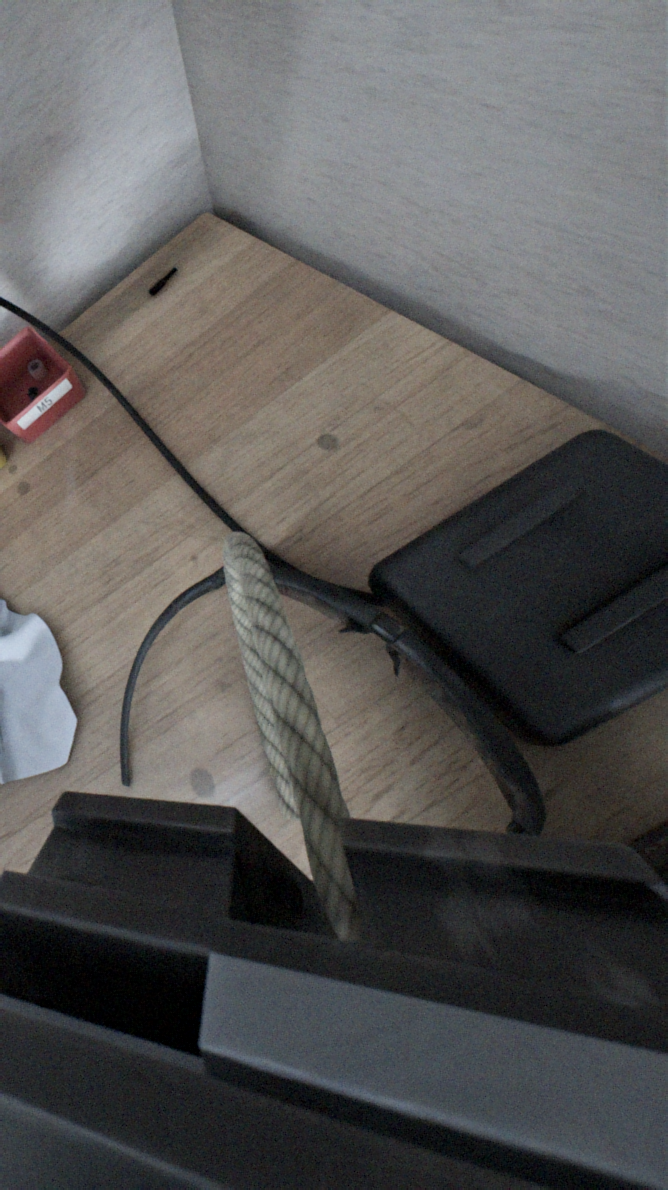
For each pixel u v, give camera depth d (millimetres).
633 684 201
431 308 347
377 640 273
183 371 407
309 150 343
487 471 283
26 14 325
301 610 296
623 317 246
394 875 53
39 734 333
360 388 336
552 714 207
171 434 387
